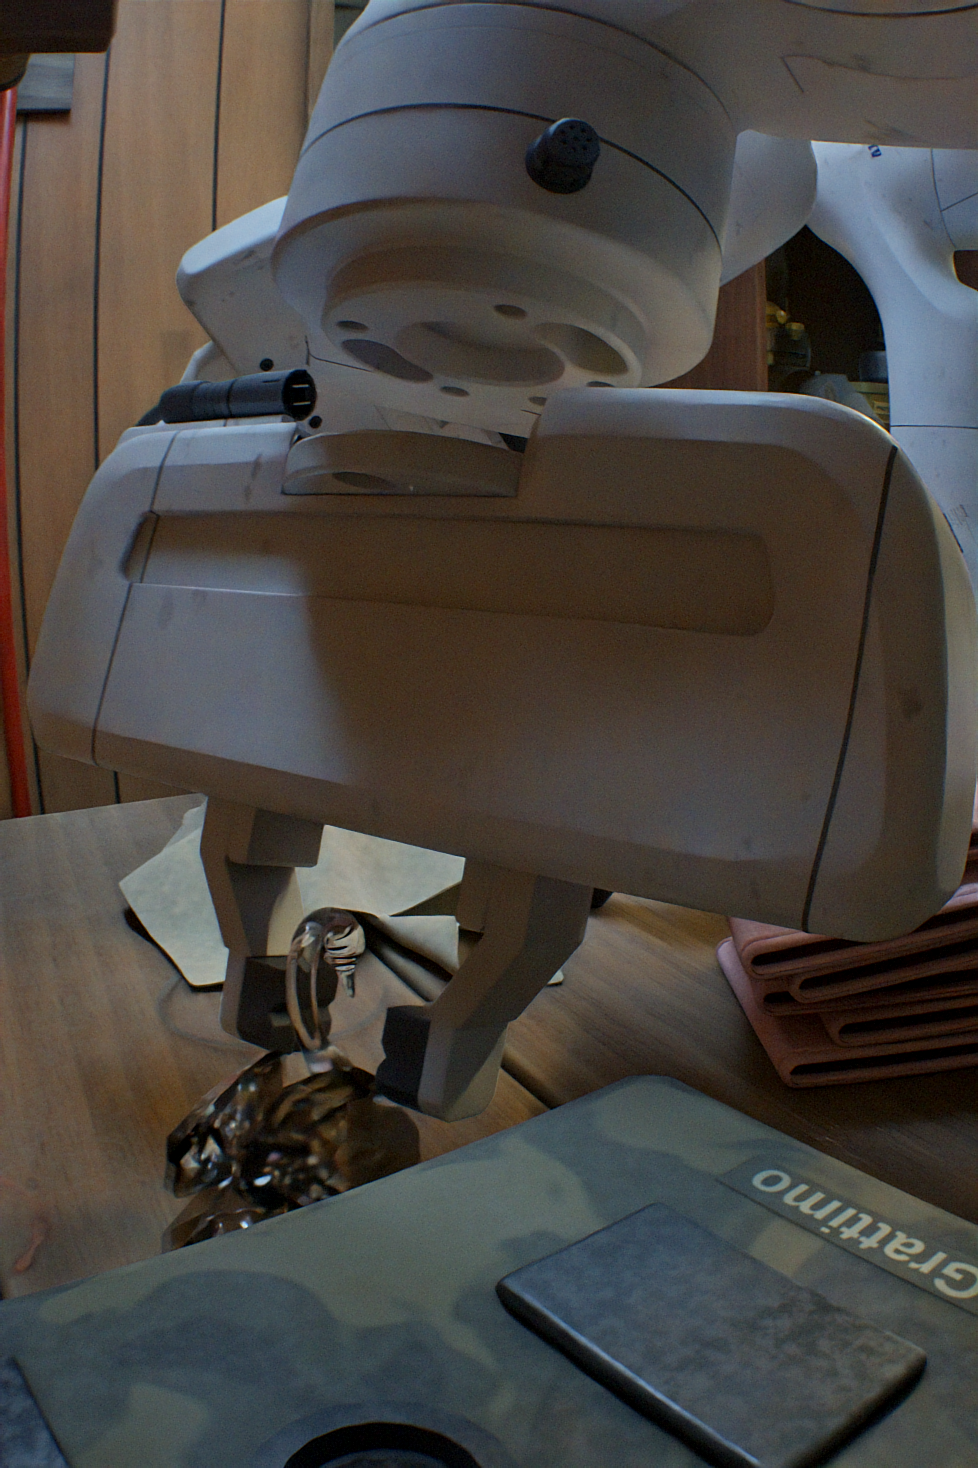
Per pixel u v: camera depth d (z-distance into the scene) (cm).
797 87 19.7
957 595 15.3
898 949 23.5
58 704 23.6
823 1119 23.4
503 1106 24.6
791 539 15.5
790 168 44.1
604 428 16.2
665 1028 28.2
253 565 21.3
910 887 14.2
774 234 46.1
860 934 14.5
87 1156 21.9
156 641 22.1
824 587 15.0
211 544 22.1
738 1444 8.1
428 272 18.2
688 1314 9.9
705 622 16.4
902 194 69.3
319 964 21.7
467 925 18.3
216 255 41.0
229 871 21.3
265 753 20.1
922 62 16.6
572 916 19.0
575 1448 8.5
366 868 34.8
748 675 15.7
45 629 24.3
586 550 17.6
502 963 17.9
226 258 40.7
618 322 19.2
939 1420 8.3
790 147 43.8
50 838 43.3
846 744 14.7
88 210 123.0
